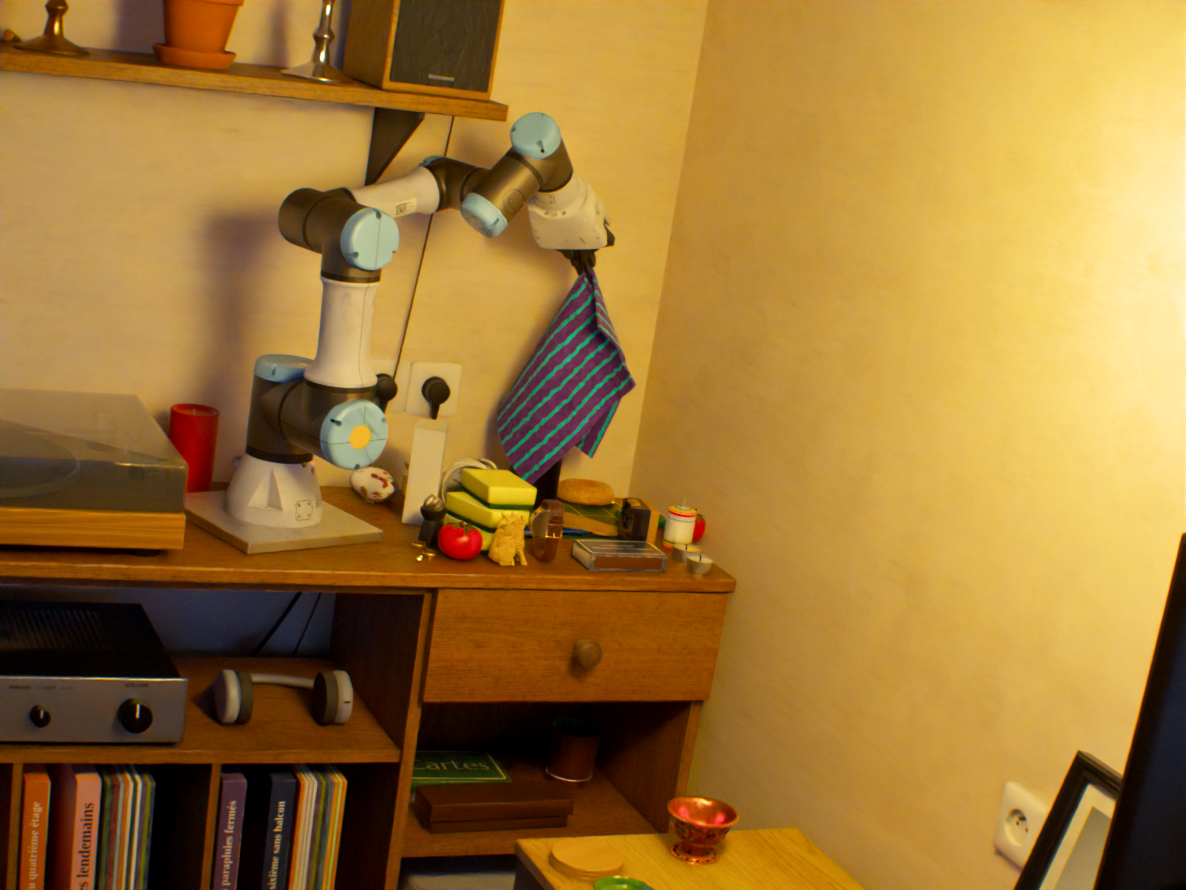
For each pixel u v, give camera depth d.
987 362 2.240
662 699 2.703
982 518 2.236
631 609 2.645
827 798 2.508
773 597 2.660
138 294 2.704
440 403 2.887
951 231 2.315
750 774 2.692
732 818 2.342
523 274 2.916
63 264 2.651
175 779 2.698
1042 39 2.161
